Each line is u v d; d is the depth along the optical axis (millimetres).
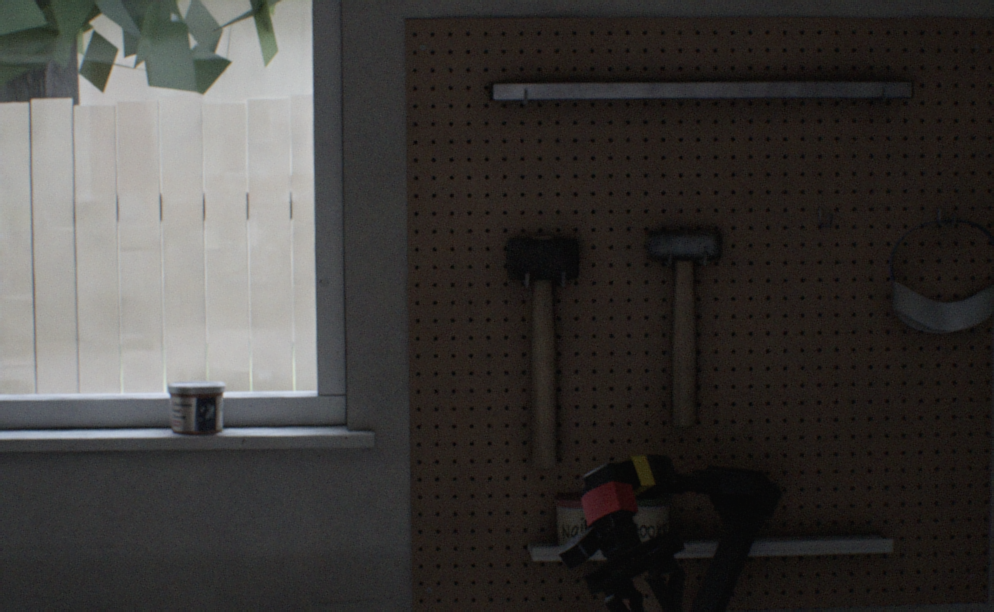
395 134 3530
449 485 3558
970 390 3583
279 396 3619
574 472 3565
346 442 3532
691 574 3588
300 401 3619
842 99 3534
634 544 3152
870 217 3552
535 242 3473
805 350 3565
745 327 3558
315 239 3600
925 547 3602
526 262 3462
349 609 3590
